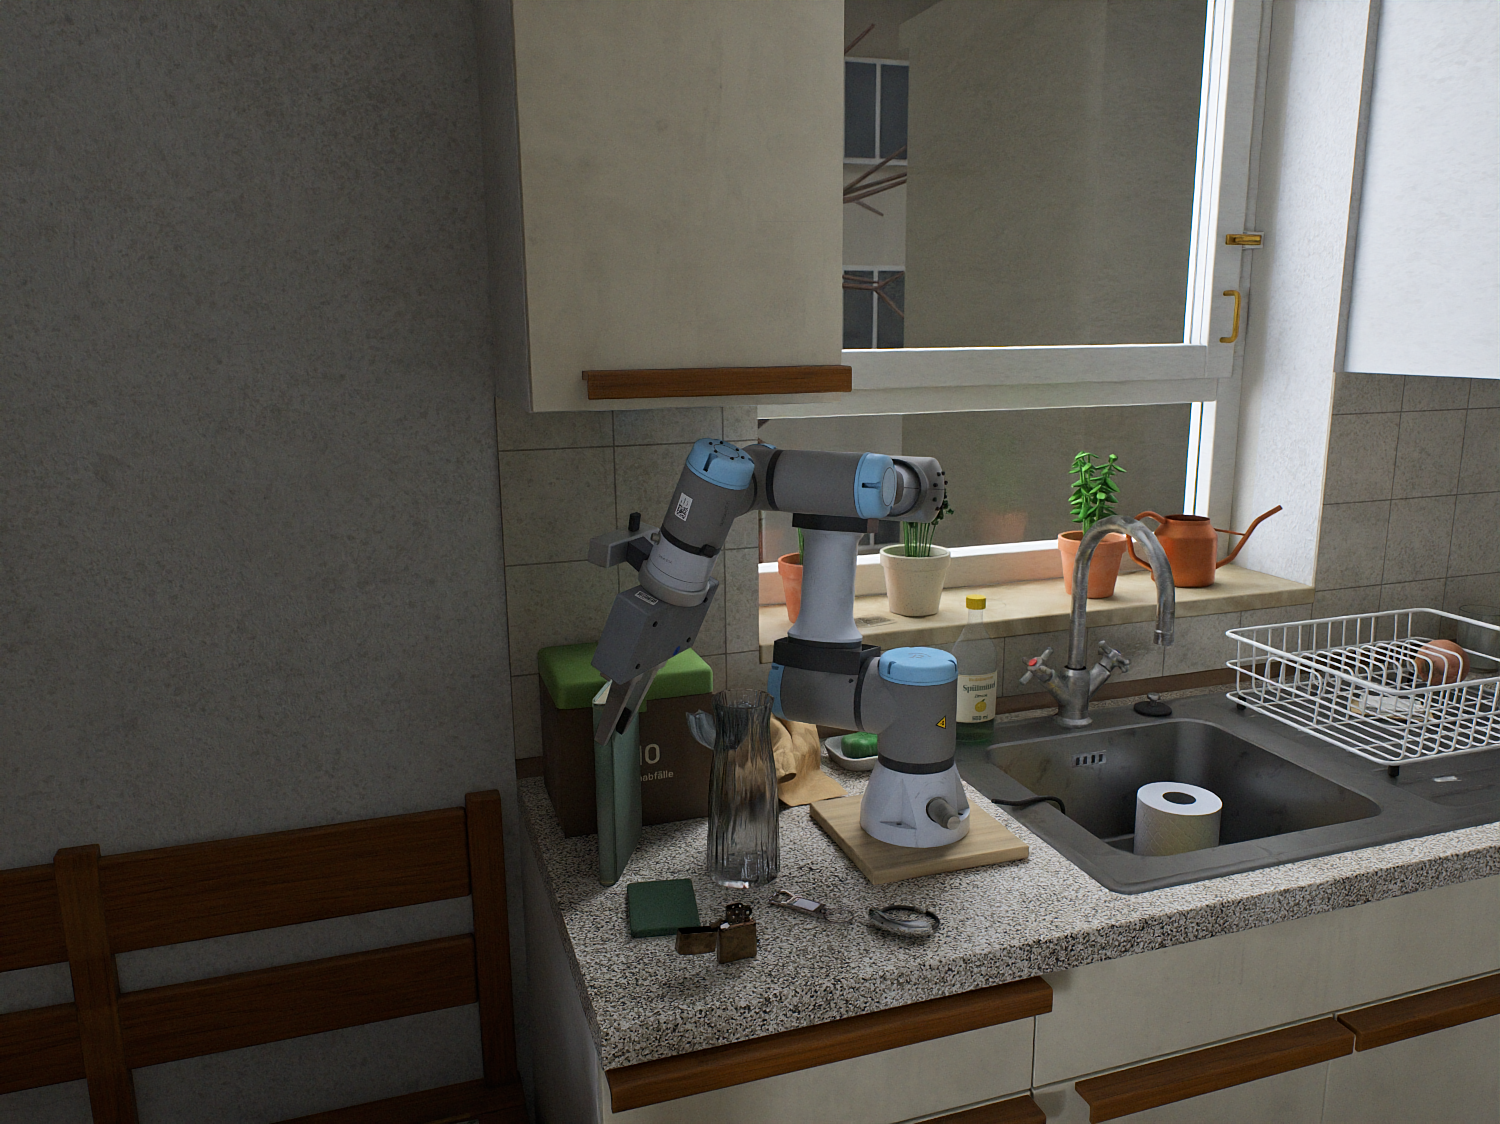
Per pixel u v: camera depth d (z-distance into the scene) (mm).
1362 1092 1327
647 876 1233
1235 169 1902
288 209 1296
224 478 1331
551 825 1361
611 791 1193
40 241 1225
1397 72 1698
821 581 1304
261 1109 1498
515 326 1174
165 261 1267
